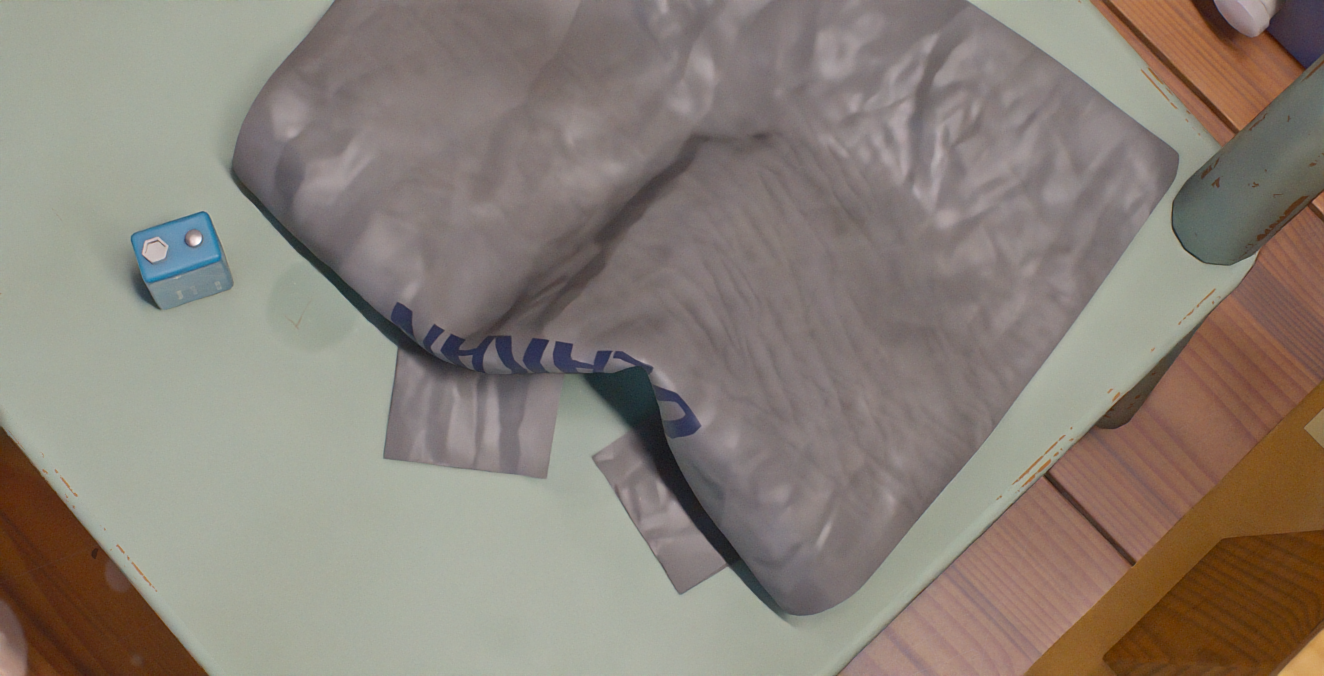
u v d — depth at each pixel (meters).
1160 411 1.533
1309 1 1.497
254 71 1.079
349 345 1.062
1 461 1.502
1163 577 1.516
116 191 1.068
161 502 1.048
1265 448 1.530
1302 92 0.965
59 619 1.488
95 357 1.057
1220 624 1.384
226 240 1.067
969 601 1.510
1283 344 1.542
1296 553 1.385
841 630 1.051
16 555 1.493
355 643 1.042
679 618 1.049
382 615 1.044
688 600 1.050
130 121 1.073
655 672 1.045
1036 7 1.096
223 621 1.042
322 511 1.050
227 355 1.059
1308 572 1.342
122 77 1.076
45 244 1.063
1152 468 1.527
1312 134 0.966
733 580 1.052
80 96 1.074
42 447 1.050
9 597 1.489
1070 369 1.072
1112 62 1.094
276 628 1.042
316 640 1.042
